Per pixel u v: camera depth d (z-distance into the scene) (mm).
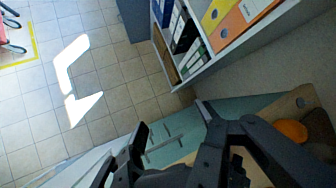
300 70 310
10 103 834
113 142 803
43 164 818
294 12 152
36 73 909
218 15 258
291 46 310
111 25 1115
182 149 278
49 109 889
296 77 325
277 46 345
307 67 292
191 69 527
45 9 1005
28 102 863
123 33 1127
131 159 70
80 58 1005
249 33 196
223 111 450
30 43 934
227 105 514
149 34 1080
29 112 854
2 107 818
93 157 578
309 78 296
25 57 908
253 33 189
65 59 976
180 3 390
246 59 476
